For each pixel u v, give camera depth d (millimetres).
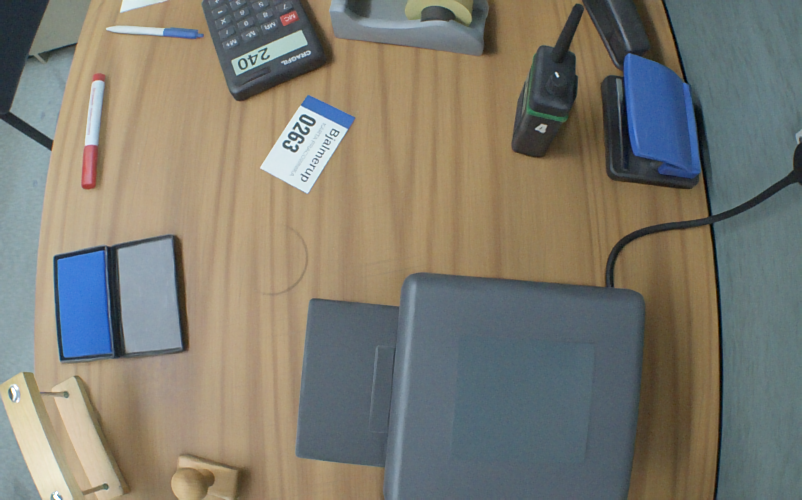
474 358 374
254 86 545
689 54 571
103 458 479
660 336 514
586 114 557
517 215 537
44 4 738
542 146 517
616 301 381
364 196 541
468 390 370
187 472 428
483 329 378
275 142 552
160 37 579
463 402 368
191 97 563
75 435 482
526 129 490
